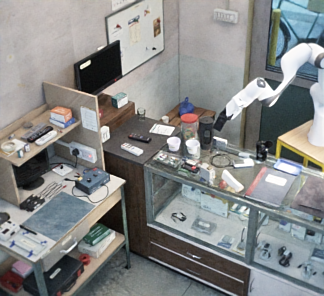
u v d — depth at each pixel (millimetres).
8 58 2889
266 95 2911
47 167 3222
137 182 3300
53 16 3100
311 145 3311
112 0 3543
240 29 4133
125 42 3812
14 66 2947
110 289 3513
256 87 2833
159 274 3619
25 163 3078
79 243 3375
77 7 3263
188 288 3506
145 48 4073
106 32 3592
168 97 4670
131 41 3874
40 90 3196
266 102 2915
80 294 3480
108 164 3372
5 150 2870
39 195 3126
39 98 3210
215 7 4156
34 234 2837
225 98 4562
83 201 3067
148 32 4041
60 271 3149
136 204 3421
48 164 3215
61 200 3079
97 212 3082
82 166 3371
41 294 2850
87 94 3012
